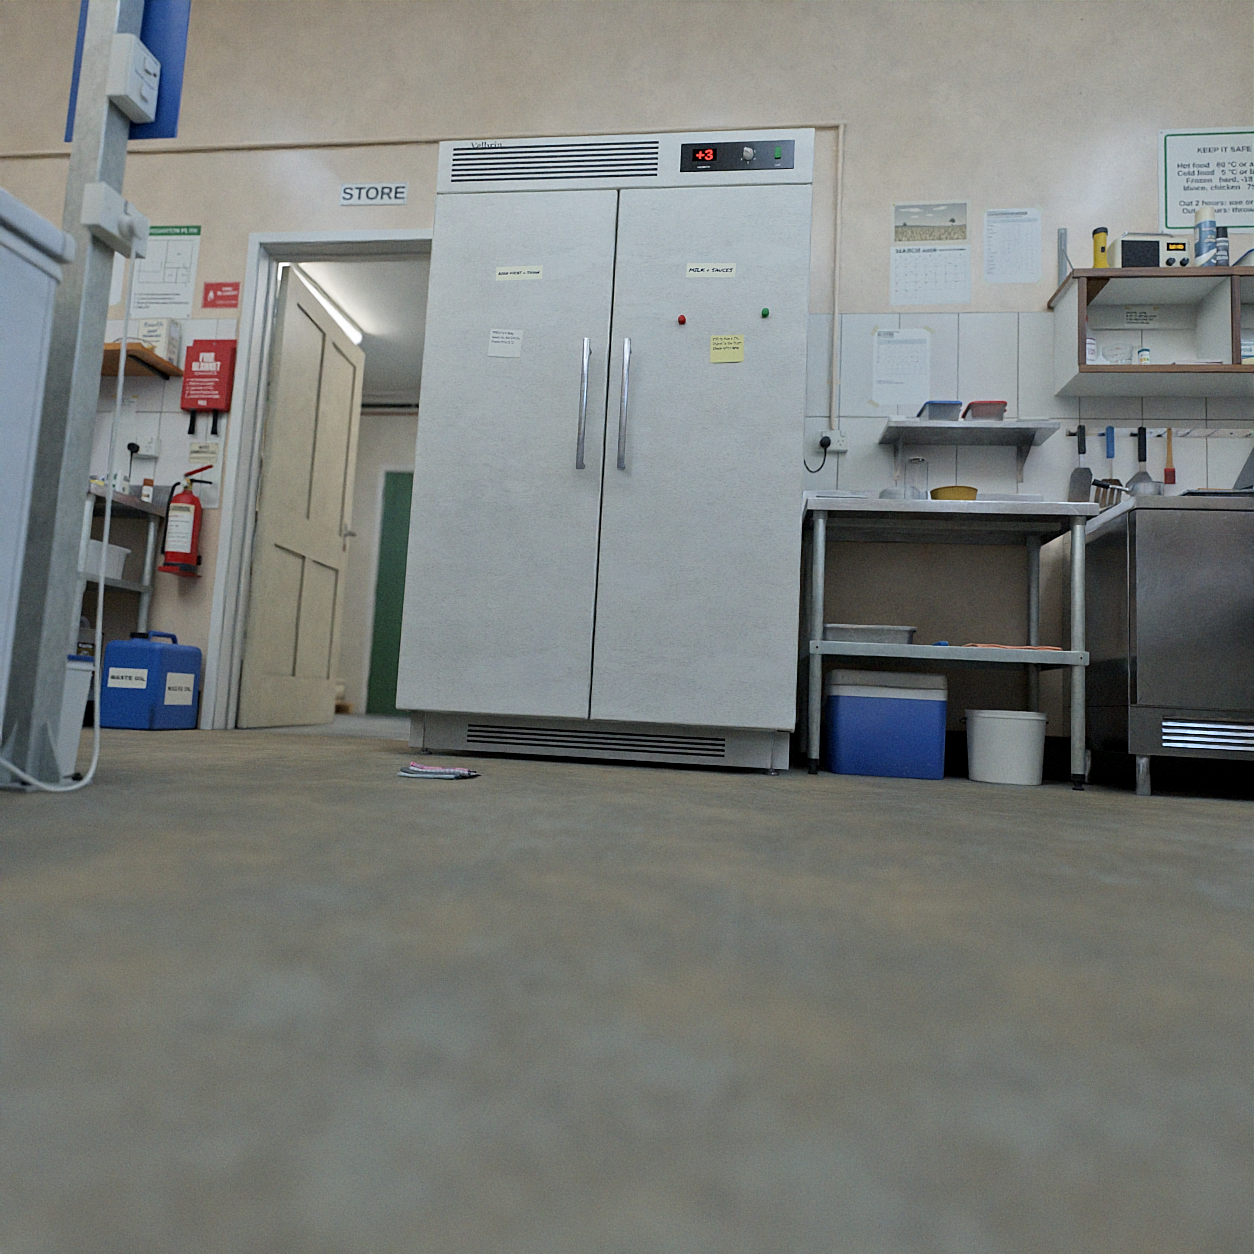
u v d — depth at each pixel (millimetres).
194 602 3544
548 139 2748
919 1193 334
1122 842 1427
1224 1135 396
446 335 2715
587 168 2720
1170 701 2462
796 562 2500
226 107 3772
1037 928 784
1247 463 3046
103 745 2365
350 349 4579
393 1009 499
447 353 2708
